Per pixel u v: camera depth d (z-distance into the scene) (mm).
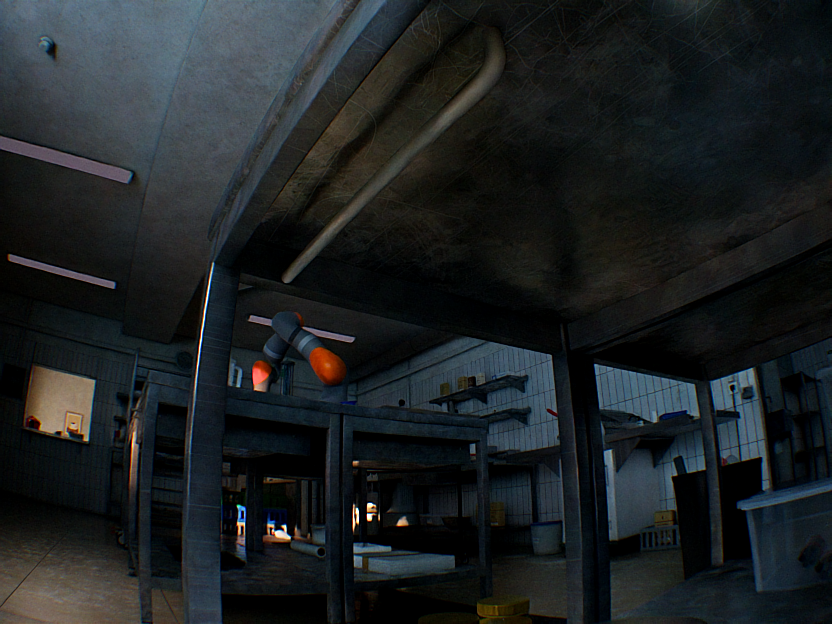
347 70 320
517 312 876
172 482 5774
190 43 2325
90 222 3865
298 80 392
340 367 2571
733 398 3112
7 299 5088
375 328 6446
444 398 5621
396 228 618
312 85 359
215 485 476
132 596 1440
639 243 658
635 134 454
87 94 2509
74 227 3910
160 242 3944
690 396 3438
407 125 450
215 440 496
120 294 5322
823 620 402
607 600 745
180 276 4554
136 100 2650
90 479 5081
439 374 6292
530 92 410
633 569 2222
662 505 3363
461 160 500
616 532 2919
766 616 524
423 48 366
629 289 801
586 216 596
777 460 4220
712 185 525
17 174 3075
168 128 2702
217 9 1976
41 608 931
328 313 5955
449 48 366
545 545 3546
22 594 982
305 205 565
